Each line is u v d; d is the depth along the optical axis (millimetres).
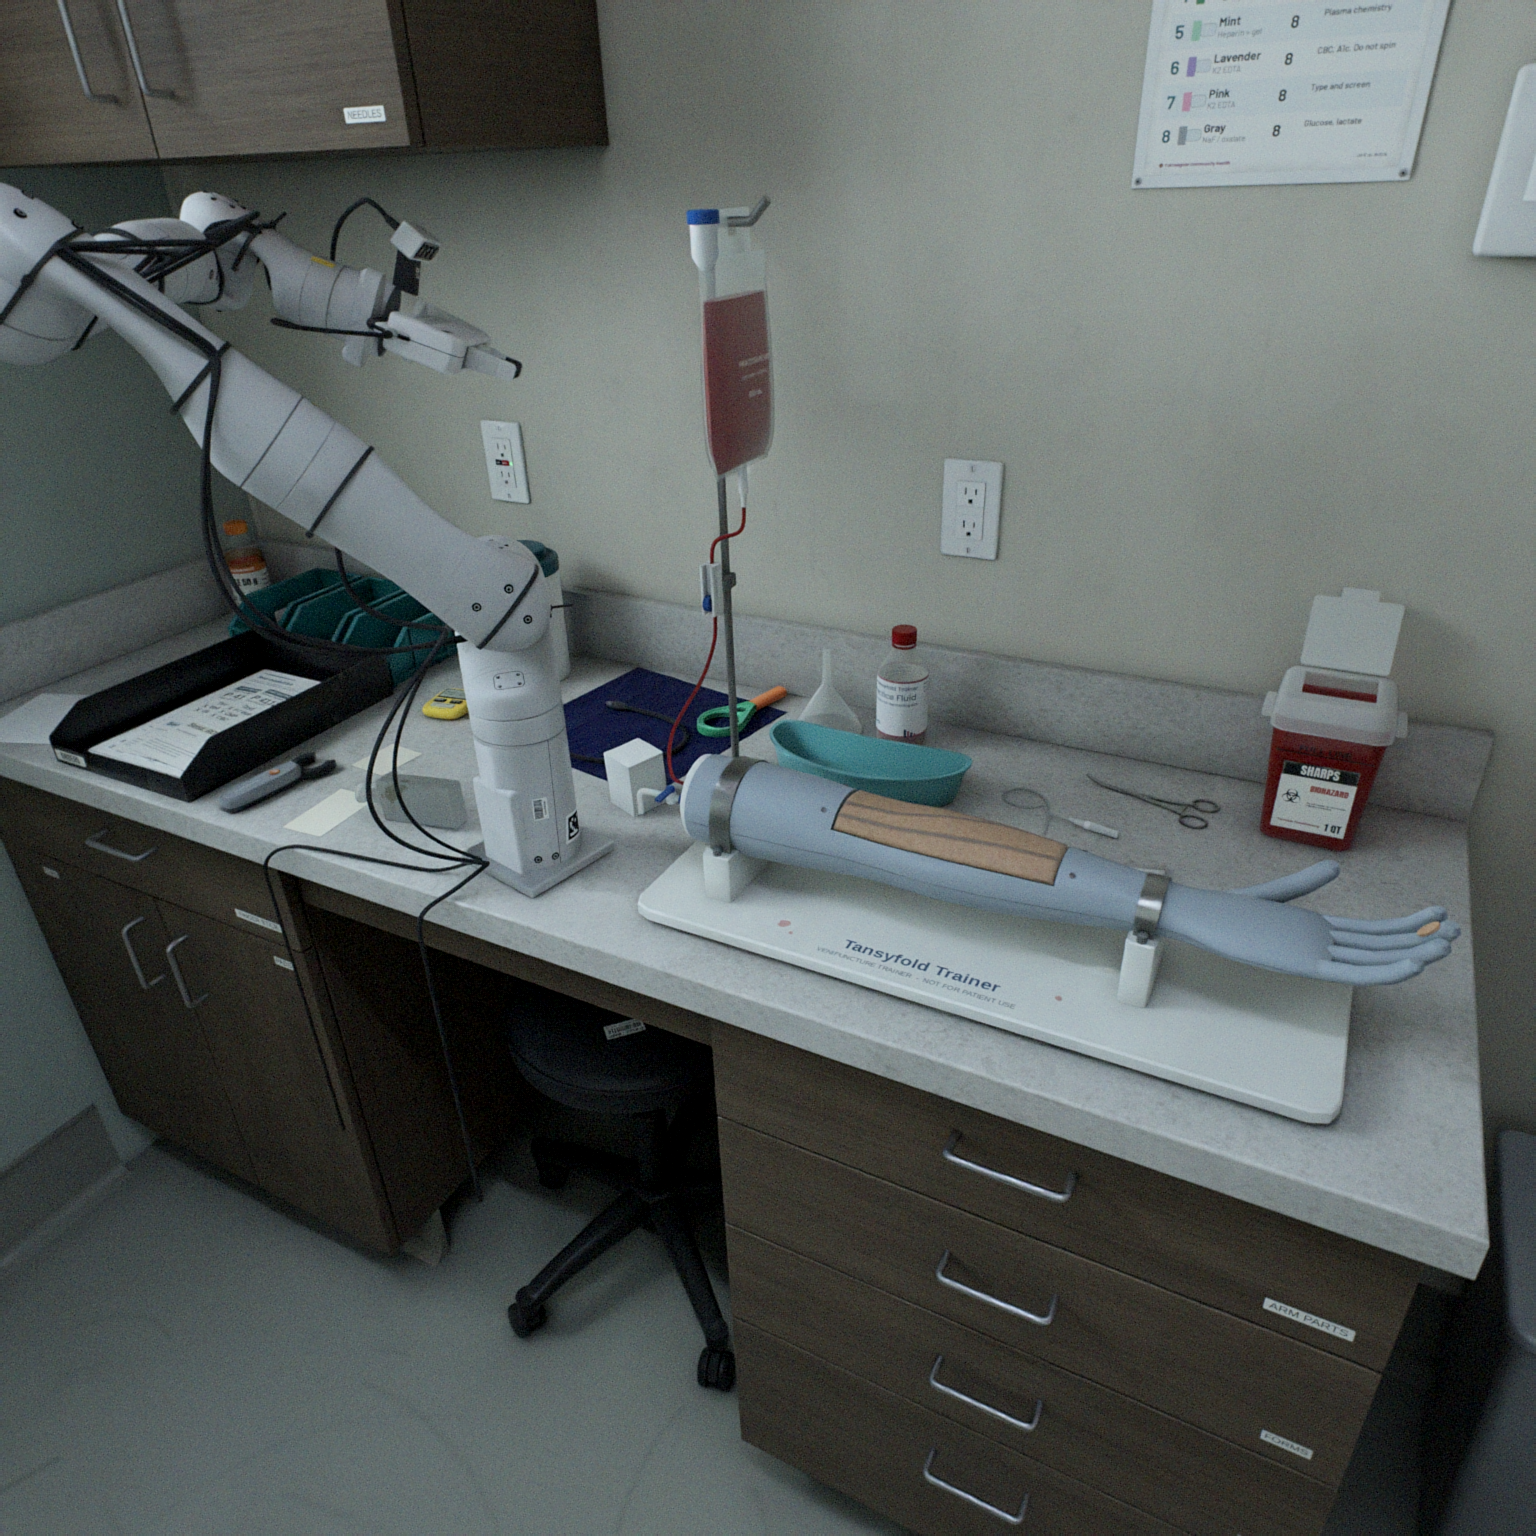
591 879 1133
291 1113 1578
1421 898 1056
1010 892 914
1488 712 1131
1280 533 1148
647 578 1565
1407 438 1058
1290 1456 941
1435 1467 1331
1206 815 1200
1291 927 849
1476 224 964
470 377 1554
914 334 1234
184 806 1297
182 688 1543
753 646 1505
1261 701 1215
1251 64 985
